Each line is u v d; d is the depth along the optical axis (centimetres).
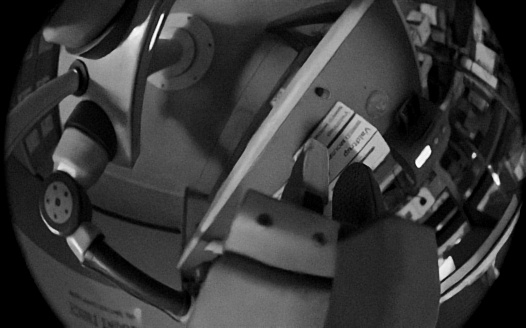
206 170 147.5
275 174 35.4
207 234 49.7
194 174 146.8
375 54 20.0
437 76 127.4
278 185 38.7
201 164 140.9
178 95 93.4
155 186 143.0
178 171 138.7
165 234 194.2
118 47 13.7
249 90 106.7
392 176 78.2
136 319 62.2
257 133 29.3
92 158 17.3
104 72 15.1
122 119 23.0
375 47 19.0
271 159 31.8
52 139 40.2
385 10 13.0
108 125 21.2
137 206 156.8
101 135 19.3
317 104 25.6
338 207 9.3
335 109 25.4
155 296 17.4
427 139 24.2
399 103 30.3
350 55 19.9
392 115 32.7
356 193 8.0
